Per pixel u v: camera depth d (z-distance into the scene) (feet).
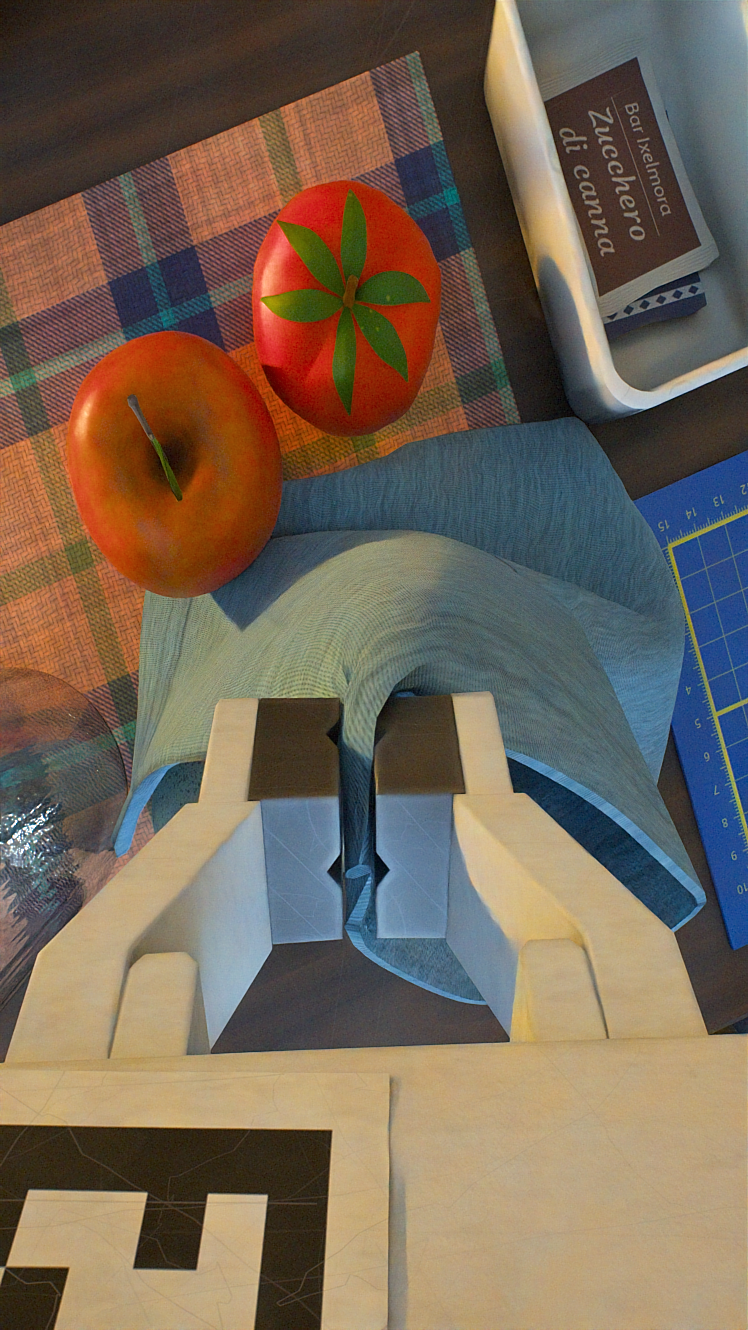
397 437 0.935
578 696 0.474
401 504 0.892
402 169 0.921
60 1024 0.223
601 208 0.895
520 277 0.940
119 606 0.927
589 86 0.898
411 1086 0.184
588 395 0.854
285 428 0.928
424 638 0.353
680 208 0.899
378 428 0.854
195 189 0.910
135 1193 0.165
